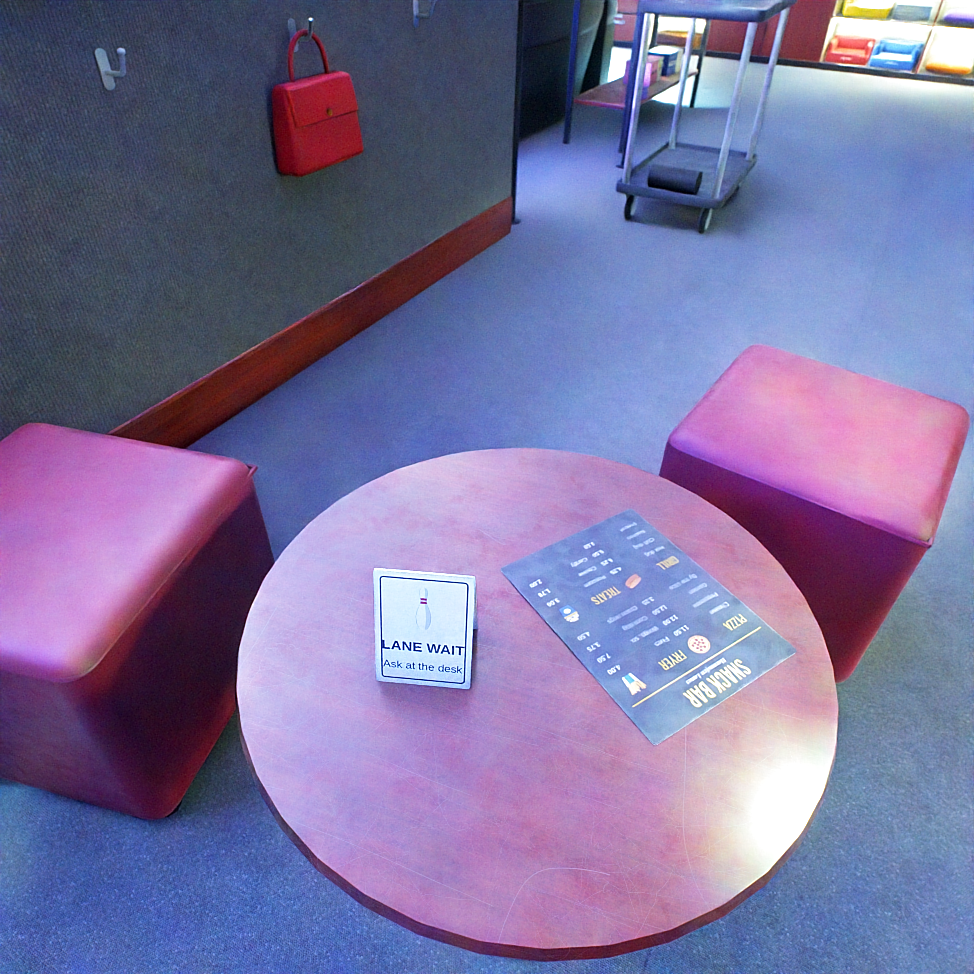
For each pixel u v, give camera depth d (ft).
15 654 2.508
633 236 9.378
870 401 3.857
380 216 6.869
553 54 12.162
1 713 2.799
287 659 2.482
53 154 4.044
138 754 2.900
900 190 11.152
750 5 8.526
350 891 1.940
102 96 4.176
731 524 3.072
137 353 4.978
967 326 7.594
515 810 2.092
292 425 5.912
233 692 3.582
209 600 3.205
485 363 6.763
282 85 5.128
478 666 2.478
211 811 3.437
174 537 2.956
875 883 3.255
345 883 1.942
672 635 2.595
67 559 2.823
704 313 7.686
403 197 7.092
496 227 8.986
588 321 7.479
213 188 5.073
